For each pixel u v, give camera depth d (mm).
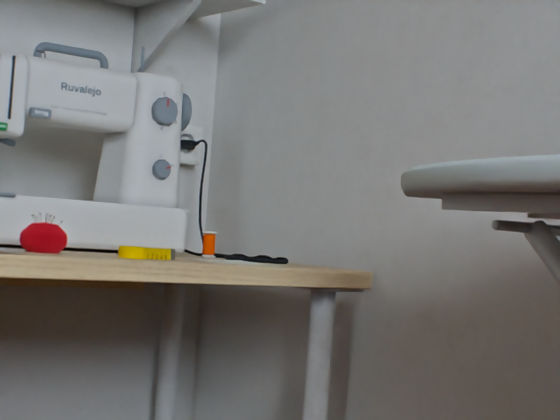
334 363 1806
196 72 2130
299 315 1891
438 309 1625
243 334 2020
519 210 1109
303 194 1907
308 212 1892
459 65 1628
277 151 1977
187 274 1460
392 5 1757
